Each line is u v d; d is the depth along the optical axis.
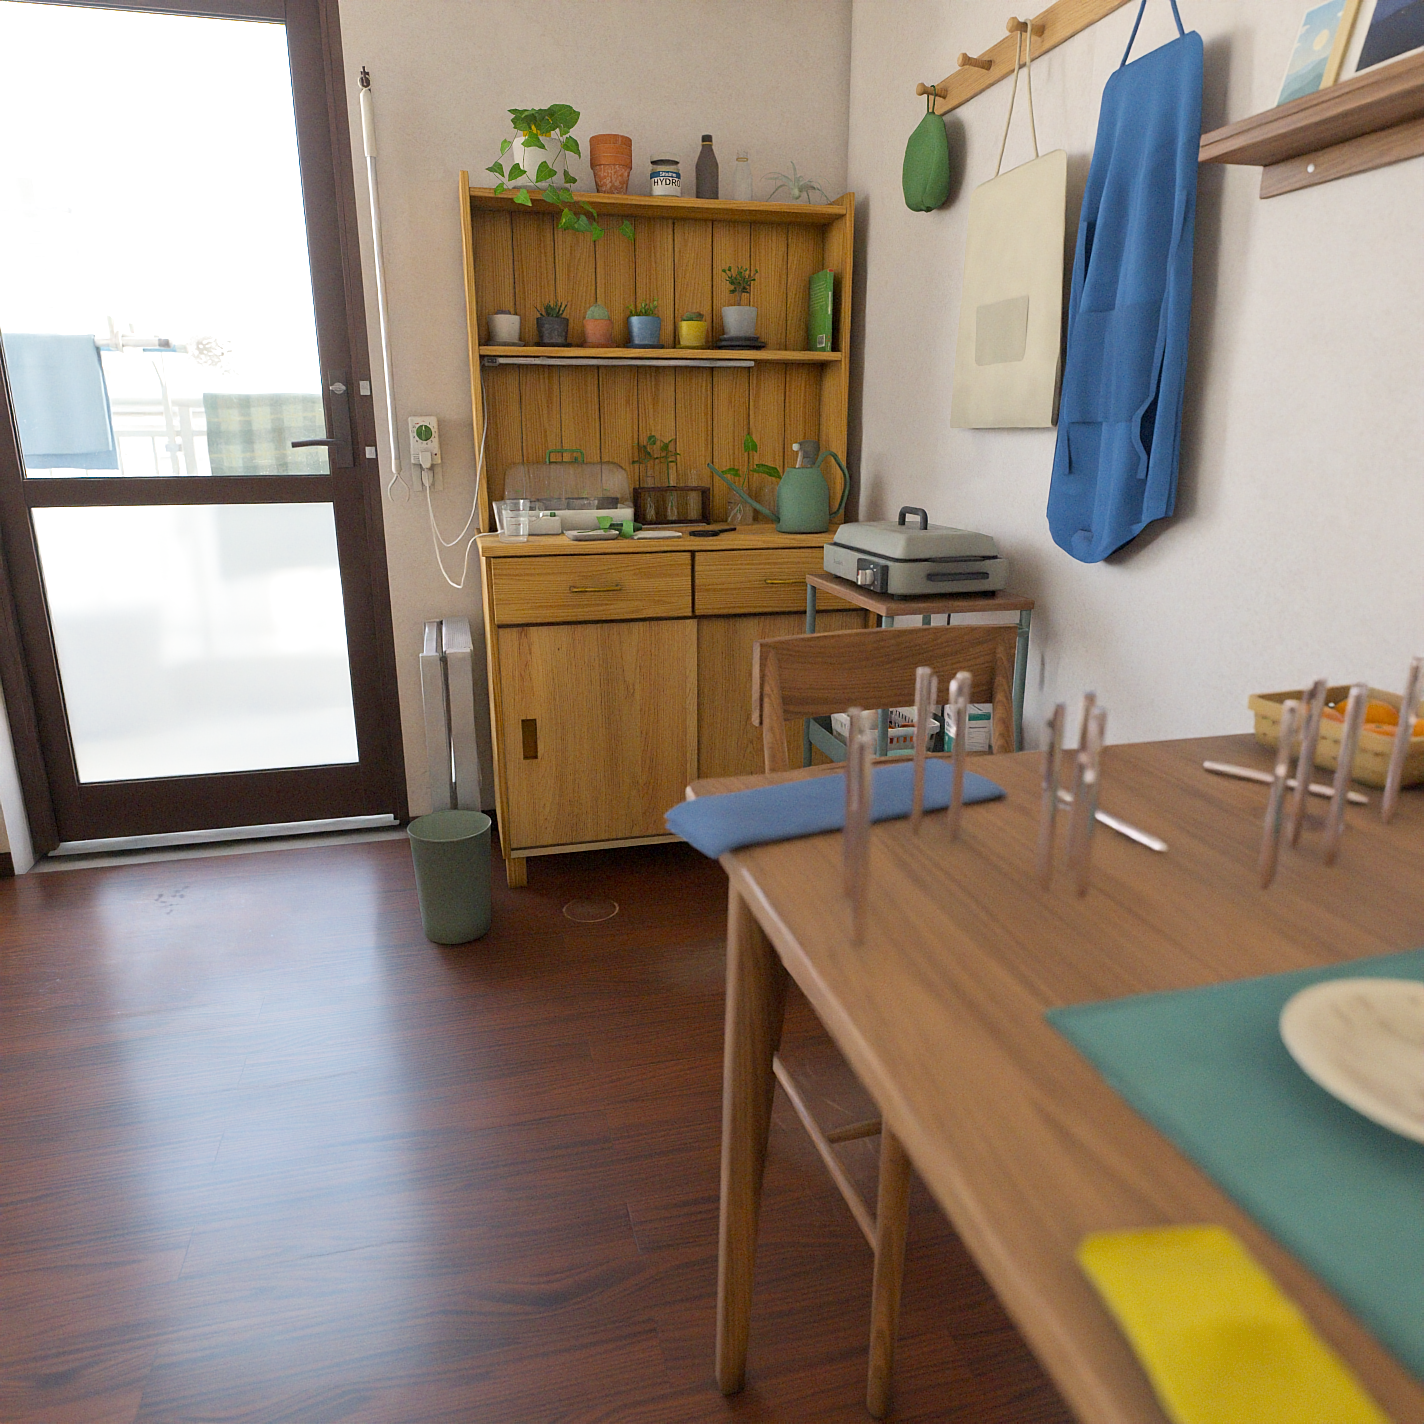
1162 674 1.514
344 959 2.071
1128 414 1.446
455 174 2.305
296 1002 1.916
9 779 2.469
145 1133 1.562
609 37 2.308
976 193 1.841
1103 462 1.541
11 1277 1.298
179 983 1.982
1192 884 0.761
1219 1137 0.488
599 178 2.276
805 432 2.635
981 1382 1.153
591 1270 1.307
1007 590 1.920
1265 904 0.729
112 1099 1.641
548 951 2.101
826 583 1.961
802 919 0.708
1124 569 1.583
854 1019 0.589
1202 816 0.893
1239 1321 0.373
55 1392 1.143
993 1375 1.161
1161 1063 0.545
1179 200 1.325
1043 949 0.667
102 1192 1.442
